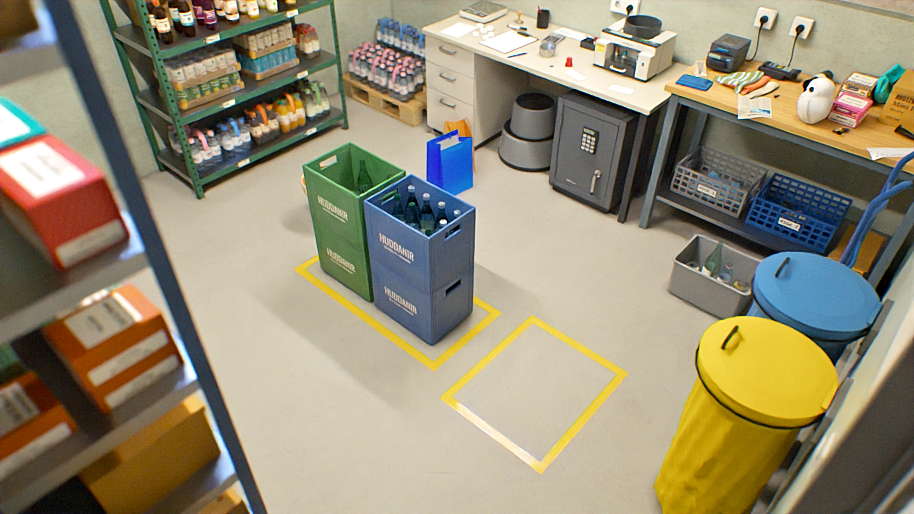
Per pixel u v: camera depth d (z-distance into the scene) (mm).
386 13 5014
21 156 1043
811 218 3137
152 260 1081
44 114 3469
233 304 3196
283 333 3050
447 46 3967
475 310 3179
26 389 1159
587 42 3785
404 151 4330
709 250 3308
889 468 1056
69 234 1001
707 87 3075
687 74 3169
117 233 1064
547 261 3469
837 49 3080
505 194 3951
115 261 1039
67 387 1262
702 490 2090
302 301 3217
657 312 3179
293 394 2777
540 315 3156
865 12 2929
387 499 2409
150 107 3690
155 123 3972
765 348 1885
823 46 3114
